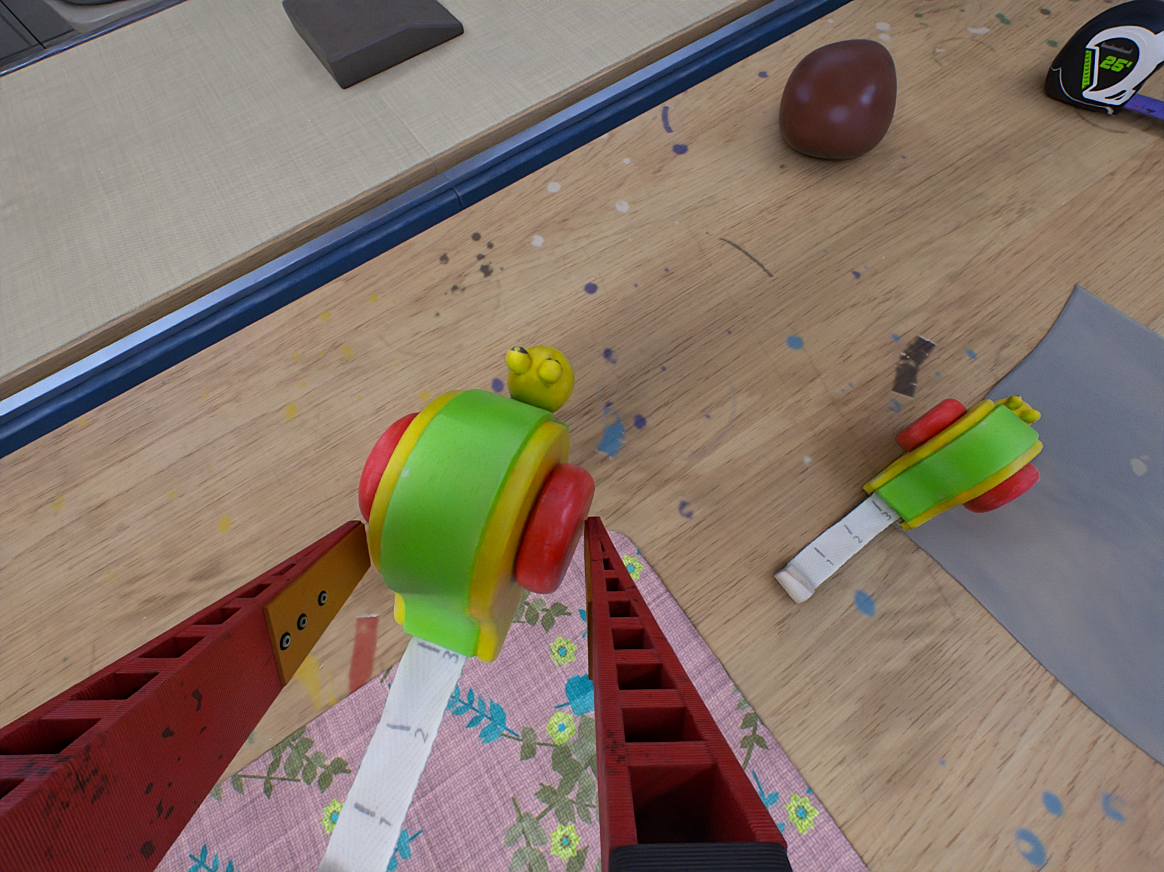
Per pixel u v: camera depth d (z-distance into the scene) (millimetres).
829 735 261
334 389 372
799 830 245
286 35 570
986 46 472
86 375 404
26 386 414
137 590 321
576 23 537
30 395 396
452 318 390
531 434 124
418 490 112
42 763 60
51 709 68
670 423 340
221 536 332
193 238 448
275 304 441
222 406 373
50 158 511
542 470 125
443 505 111
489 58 523
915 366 343
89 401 411
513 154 477
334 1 532
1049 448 313
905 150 426
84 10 1431
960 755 254
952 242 383
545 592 132
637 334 371
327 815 263
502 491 114
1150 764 247
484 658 148
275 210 455
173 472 354
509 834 253
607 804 53
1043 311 353
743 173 429
